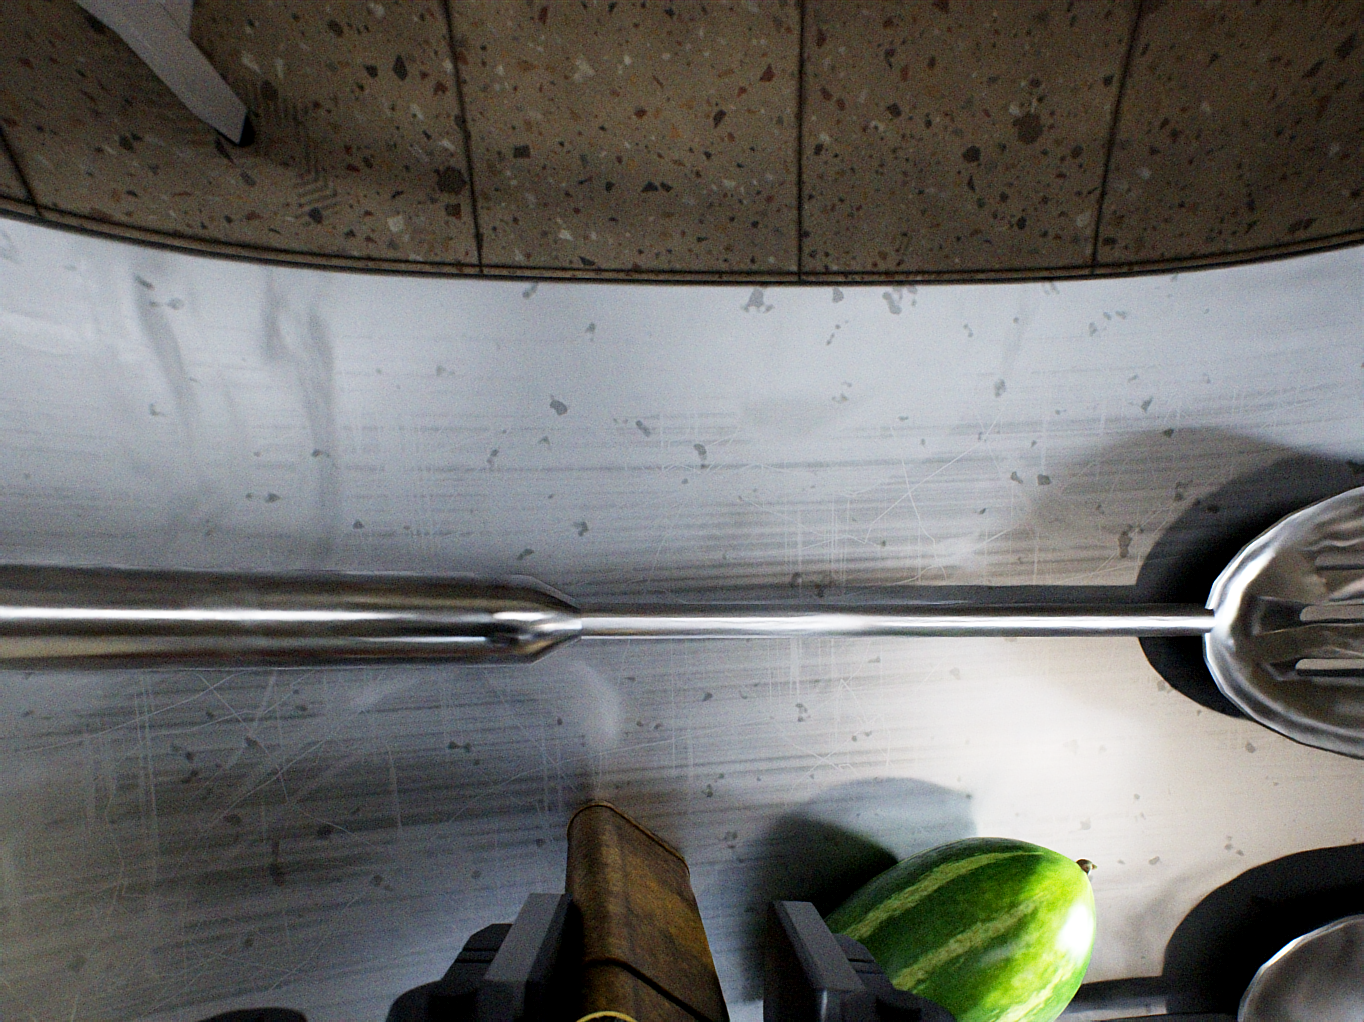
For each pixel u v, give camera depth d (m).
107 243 0.143
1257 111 1.093
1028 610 0.167
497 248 0.973
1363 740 0.186
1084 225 1.081
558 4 0.949
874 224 1.038
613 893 0.130
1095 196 1.077
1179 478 0.180
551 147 0.966
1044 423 0.173
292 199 0.936
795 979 0.105
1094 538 0.179
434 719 0.163
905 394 0.167
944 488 0.172
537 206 0.973
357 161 0.940
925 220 1.047
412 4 0.930
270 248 0.940
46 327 0.144
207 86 0.847
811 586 0.171
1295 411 0.181
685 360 0.159
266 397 0.149
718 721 0.172
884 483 0.170
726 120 0.992
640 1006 0.104
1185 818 0.194
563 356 0.156
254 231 0.936
